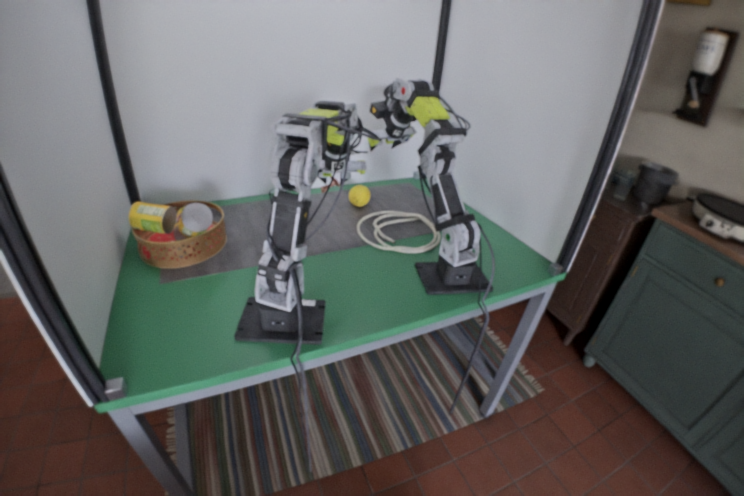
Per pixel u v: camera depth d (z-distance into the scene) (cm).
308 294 82.2
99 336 63.1
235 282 84.4
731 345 96.1
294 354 62.2
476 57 111.9
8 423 112.6
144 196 111.8
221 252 95.0
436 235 108.3
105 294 71.3
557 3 80.3
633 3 63.2
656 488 106.0
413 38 120.9
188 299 77.9
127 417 58.5
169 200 116.1
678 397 115.0
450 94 128.3
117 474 105.4
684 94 126.4
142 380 58.4
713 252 99.9
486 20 103.9
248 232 105.0
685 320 111.5
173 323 71.1
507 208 113.2
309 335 69.9
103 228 77.4
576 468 115.8
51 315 42.3
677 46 125.0
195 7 90.0
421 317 77.5
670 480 107.9
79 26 70.7
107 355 62.1
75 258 58.5
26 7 44.3
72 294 54.6
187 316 73.3
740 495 89.9
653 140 145.6
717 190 122.4
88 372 49.2
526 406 140.1
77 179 64.6
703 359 105.6
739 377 93.7
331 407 136.9
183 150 109.8
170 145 107.3
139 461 110.7
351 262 94.6
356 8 107.9
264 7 97.4
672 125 135.7
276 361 65.0
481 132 117.6
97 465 106.7
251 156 120.4
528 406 140.1
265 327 69.9
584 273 153.3
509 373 119.3
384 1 110.0
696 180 130.2
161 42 91.2
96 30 80.8
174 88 99.2
